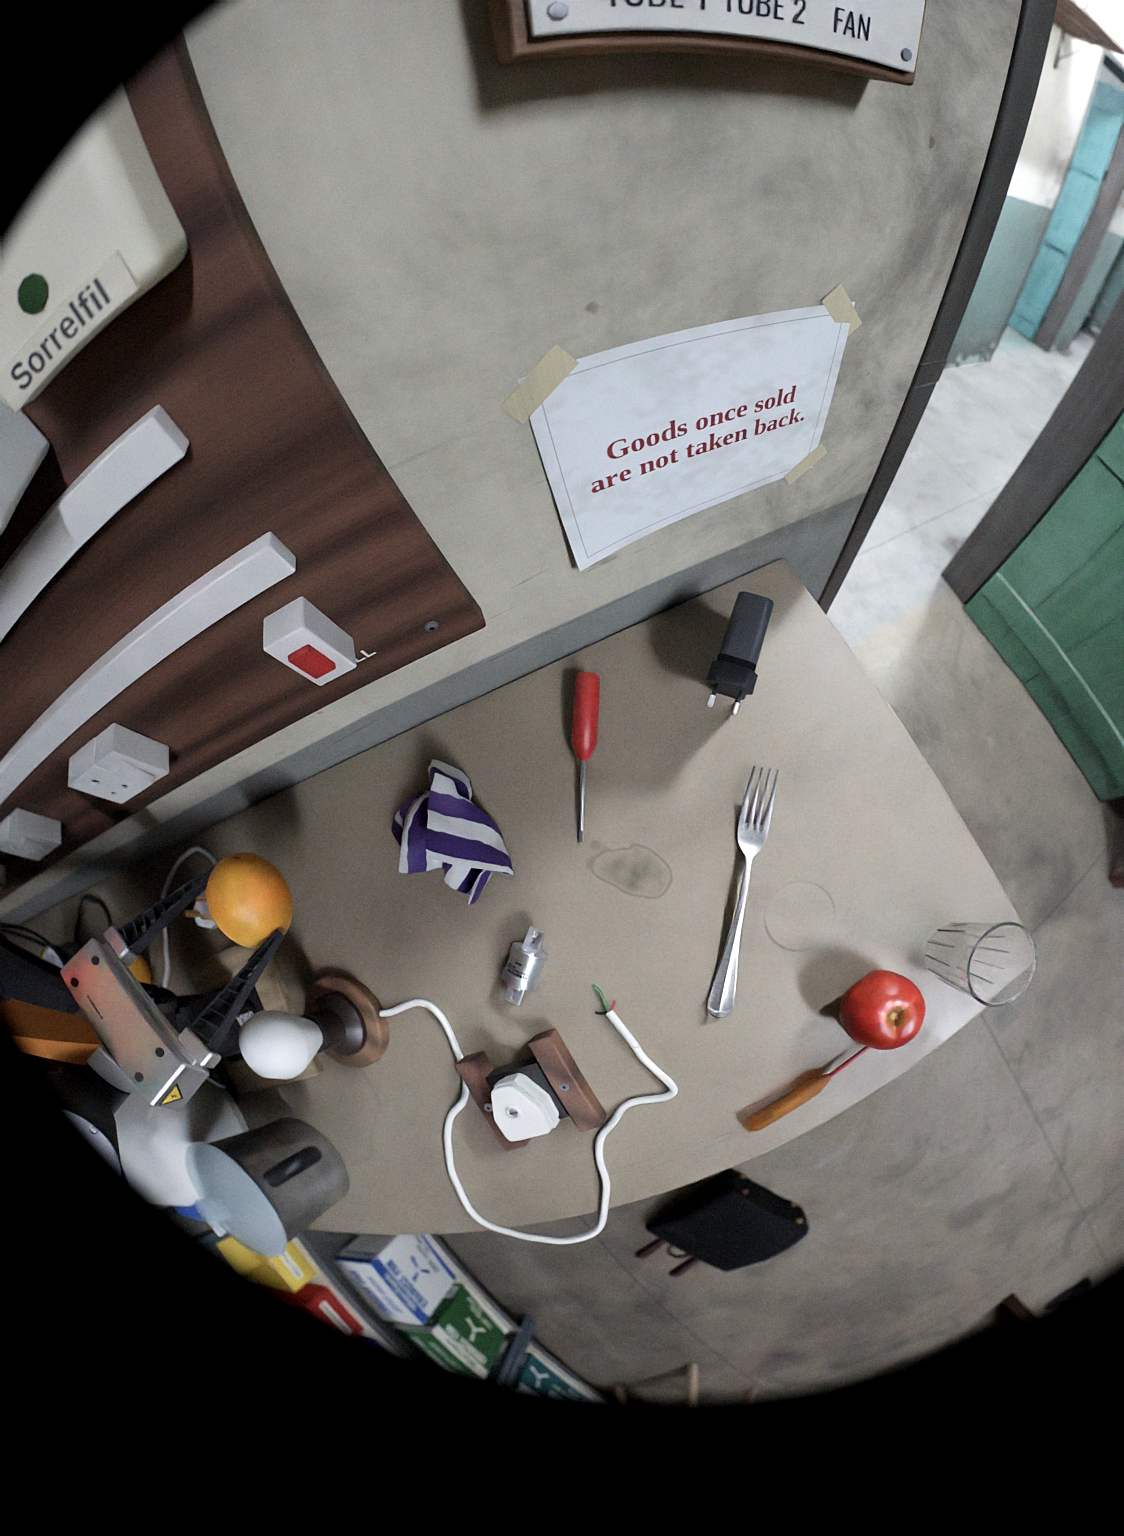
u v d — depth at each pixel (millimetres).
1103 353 644
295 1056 174
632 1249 543
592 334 195
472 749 390
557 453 244
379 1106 228
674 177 142
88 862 241
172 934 270
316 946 296
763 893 334
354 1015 255
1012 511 1092
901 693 1292
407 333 151
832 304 233
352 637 246
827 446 358
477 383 187
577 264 162
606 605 400
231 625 185
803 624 443
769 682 417
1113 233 1506
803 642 435
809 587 594
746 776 378
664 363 226
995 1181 550
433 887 332
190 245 64
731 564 446
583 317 185
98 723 154
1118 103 776
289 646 196
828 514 455
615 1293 439
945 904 318
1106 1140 513
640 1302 419
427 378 172
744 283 203
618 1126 240
